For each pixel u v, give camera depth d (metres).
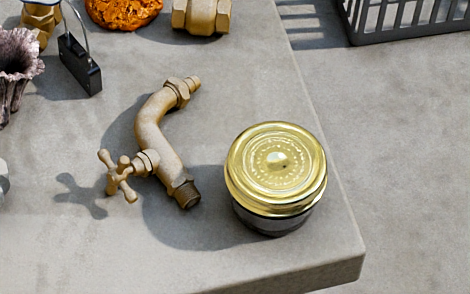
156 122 1.089
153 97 1.102
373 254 1.763
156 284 1.033
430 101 1.918
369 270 1.748
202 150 1.109
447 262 1.760
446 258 1.764
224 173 1.034
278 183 1.013
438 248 1.772
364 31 1.944
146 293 1.028
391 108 1.907
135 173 1.061
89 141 1.109
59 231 1.057
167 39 1.178
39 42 1.083
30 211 1.066
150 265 1.042
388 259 1.759
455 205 1.814
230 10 1.156
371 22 1.995
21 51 1.081
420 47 1.977
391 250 1.767
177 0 1.160
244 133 1.037
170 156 1.068
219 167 1.100
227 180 1.030
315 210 1.079
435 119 1.899
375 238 1.777
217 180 1.092
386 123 1.891
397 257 1.761
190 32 1.164
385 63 1.955
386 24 1.995
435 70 1.952
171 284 1.033
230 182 1.022
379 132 1.881
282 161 1.026
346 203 1.085
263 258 1.051
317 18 2.000
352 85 1.928
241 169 1.018
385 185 1.828
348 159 1.851
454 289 1.736
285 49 1.177
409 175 1.840
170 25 1.187
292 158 1.027
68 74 1.150
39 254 1.043
